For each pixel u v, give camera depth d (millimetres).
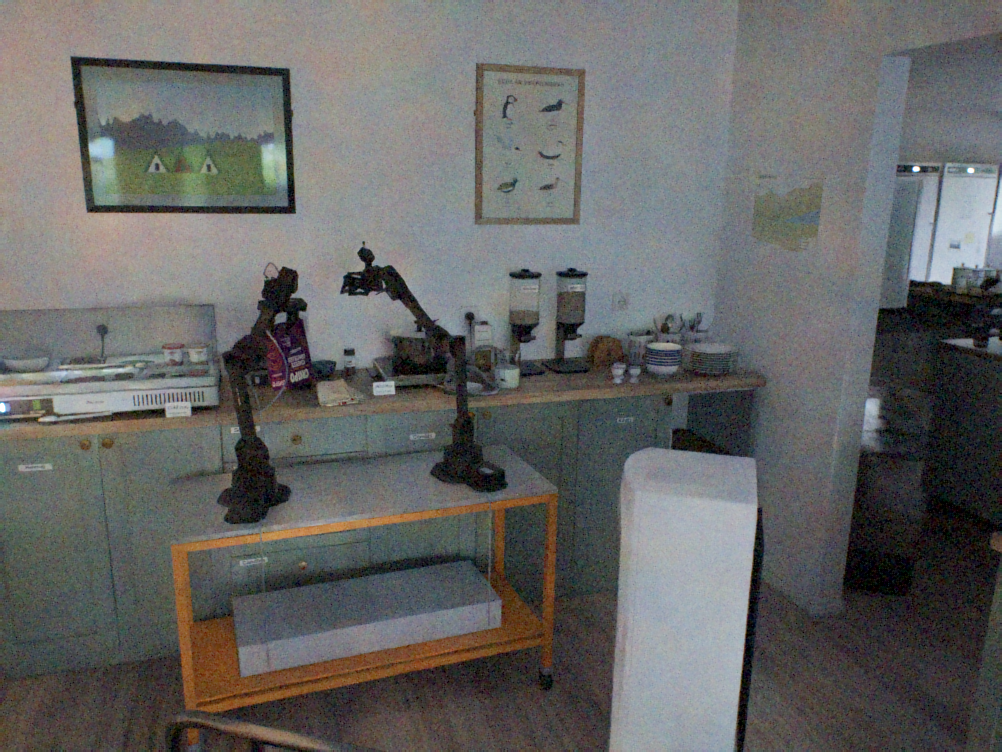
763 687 2716
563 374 3233
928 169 7916
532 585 3150
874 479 4678
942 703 2646
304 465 2675
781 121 3186
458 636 2592
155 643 2808
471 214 3272
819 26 2950
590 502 3151
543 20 3178
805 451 3164
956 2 2391
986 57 5288
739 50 3422
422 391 2937
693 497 1785
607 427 3095
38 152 2764
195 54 2839
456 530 3002
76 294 2902
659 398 3126
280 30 2903
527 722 2521
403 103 3091
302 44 2935
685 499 1789
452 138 3178
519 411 2958
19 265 2826
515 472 2641
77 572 2621
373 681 2715
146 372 2741
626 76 3335
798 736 2476
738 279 3525
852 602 3283
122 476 2586
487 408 2916
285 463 2738
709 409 3602
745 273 3473
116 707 2561
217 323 3072
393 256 3216
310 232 3098
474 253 3314
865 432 5019
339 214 3115
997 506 3823
